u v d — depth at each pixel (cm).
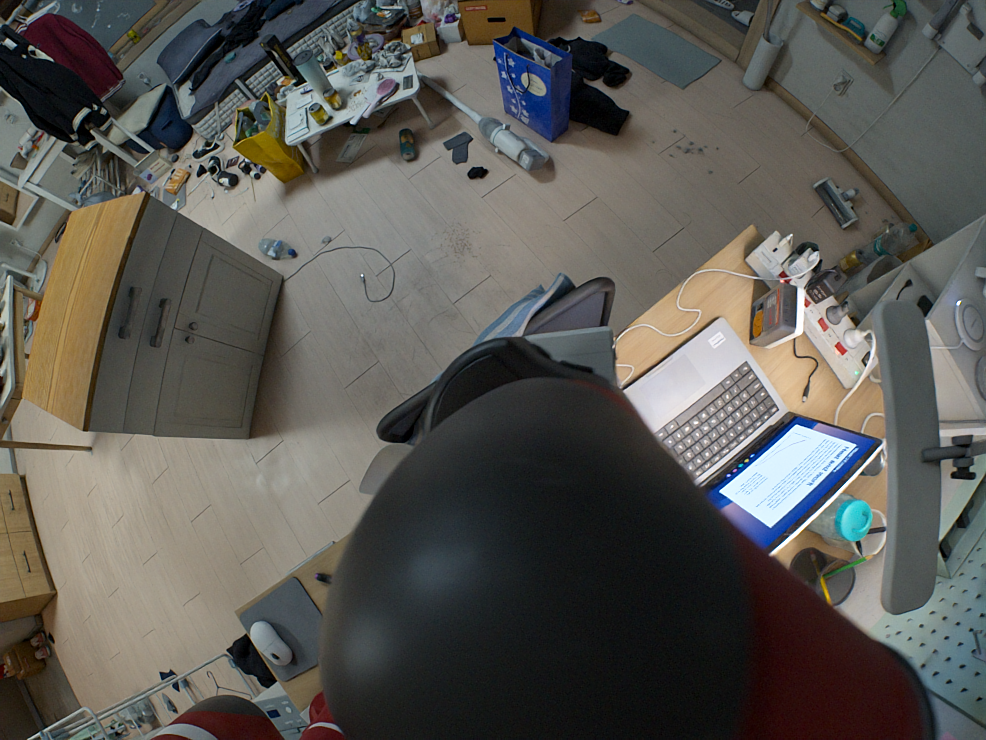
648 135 153.6
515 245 153.9
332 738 51.2
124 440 174.6
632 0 171.9
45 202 210.5
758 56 131.3
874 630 36.3
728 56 154.0
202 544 154.7
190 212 194.3
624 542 5.0
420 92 178.8
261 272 155.4
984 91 58.9
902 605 19.4
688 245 142.3
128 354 98.1
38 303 214.1
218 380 138.8
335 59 197.8
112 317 90.9
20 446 132.2
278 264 172.7
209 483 159.2
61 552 174.0
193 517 157.9
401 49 149.7
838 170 135.7
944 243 57.6
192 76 188.8
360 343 157.5
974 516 33.5
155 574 156.9
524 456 6.6
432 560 5.1
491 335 54.9
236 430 150.8
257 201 183.8
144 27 176.4
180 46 177.5
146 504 164.6
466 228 158.8
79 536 172.1
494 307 150.7
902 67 83.1
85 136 146.5
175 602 152.1
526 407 8.8
